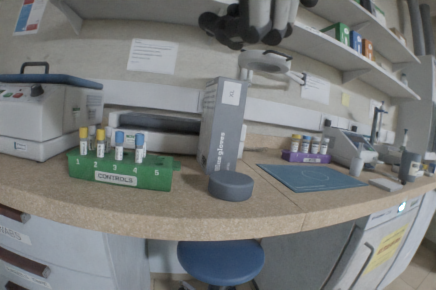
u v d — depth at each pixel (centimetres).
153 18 68.3
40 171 24.5
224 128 41.1
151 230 22.6
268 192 36.2
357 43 70.6
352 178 50.4
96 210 20.4
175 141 52.2
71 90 35.3
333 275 46.1
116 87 68.7
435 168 68.8
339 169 62.5
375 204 34.3
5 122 22.4
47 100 26.5
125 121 49.6
